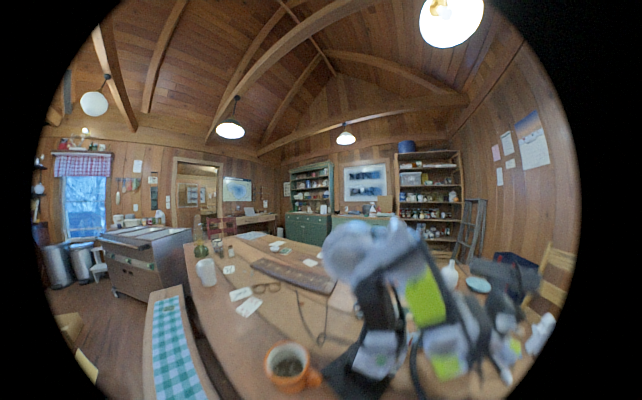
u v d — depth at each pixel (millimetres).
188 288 892
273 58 688
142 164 1144
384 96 2011
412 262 96
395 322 139
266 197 3658
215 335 208
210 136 1838
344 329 268
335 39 1362
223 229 1463
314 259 786
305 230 2937
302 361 158
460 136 1012
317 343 225
